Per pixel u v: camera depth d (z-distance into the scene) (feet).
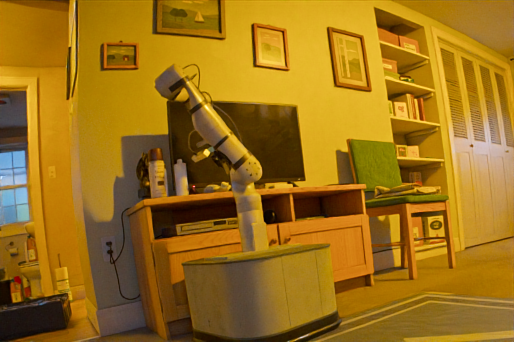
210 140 4.169
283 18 7.340
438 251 10.993
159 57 5.815
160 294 4.845
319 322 4.448
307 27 7.743
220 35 6.418
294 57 7.585
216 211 6.644
